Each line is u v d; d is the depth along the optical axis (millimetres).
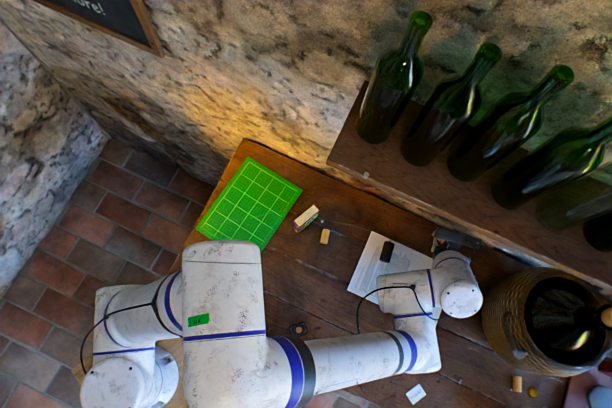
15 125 1673
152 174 2262
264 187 1375
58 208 2143
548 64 652
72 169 2124
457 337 1275
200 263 649
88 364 1298
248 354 623
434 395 1224
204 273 643
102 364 1040
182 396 1287
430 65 765
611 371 1206
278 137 1331
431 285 1029
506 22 615
